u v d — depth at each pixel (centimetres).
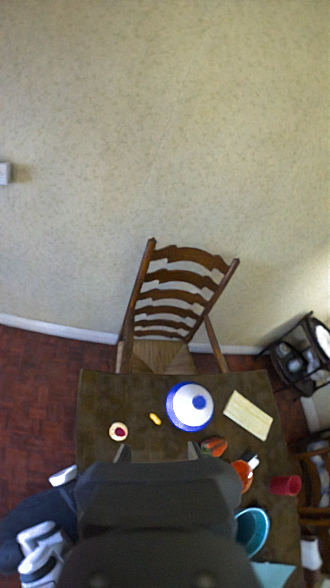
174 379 69.8
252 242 89.0
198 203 74.3
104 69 34.5
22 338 129.3
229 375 77.5
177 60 33.3
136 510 6.7
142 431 54.0
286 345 158.2
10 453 76.3
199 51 30.4
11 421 89.8
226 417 64.2
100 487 8.6
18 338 127.9
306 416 152.4
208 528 5.2
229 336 158.1
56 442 92.9
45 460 82.5
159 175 65.3
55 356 130.9
